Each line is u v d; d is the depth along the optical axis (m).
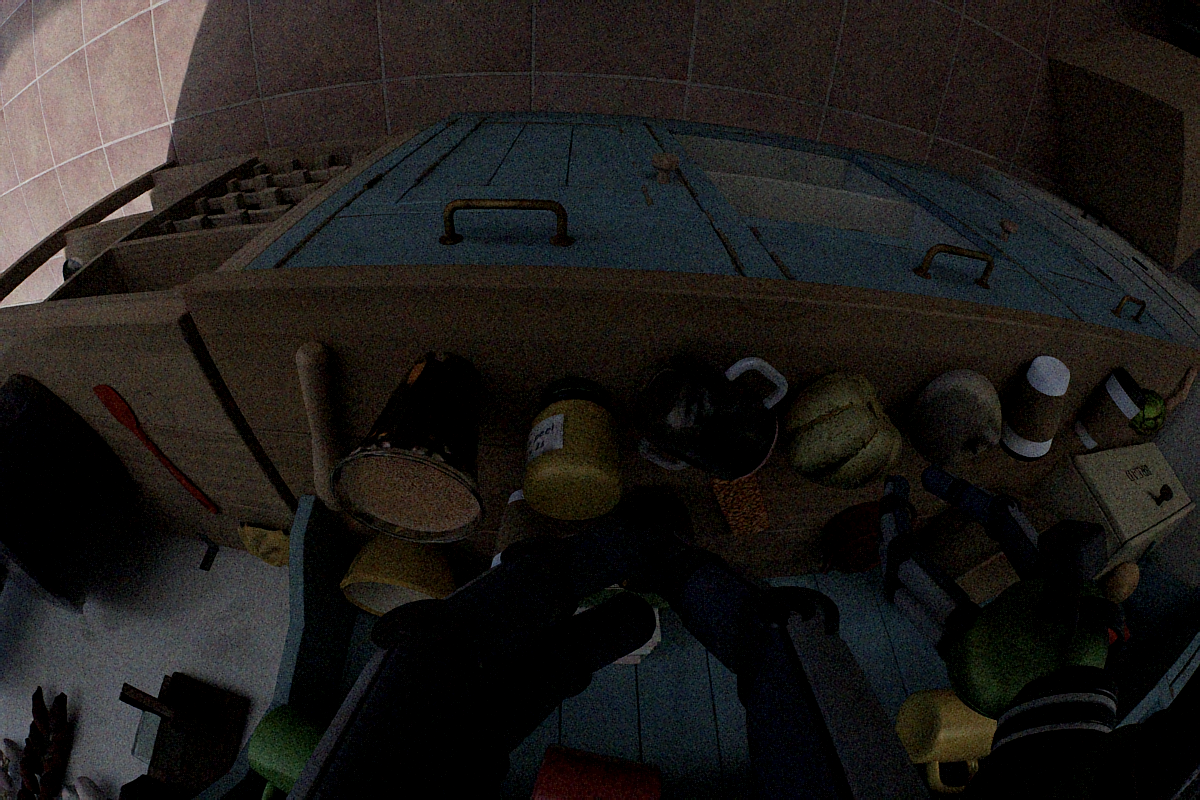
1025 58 0.758
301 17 0.772
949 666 0.146
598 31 0.857
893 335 0.320
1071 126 0.801
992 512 0.193
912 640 0.505
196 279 0.293
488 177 0.555
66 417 0.358
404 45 0.853
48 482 0.309
